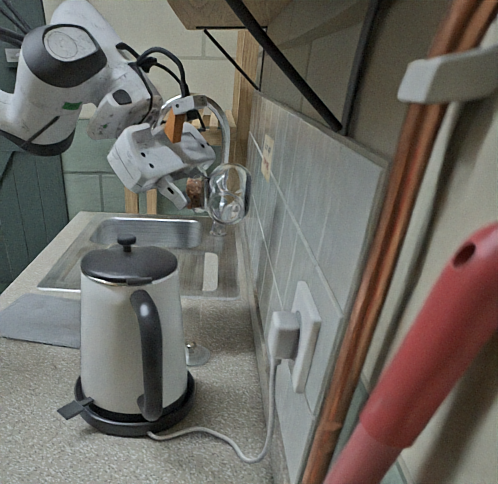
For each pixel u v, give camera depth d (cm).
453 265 15.7
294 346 41.5
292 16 68.7
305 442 40.4
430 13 25.1
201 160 66.2
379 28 31.7
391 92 28.2
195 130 68.3
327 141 39.1
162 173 59.0
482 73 17.9
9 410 61.6
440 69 17.8
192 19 87.6
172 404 58.4
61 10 58.0
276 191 67.4
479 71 17.8
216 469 52.9
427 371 16.9
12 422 59.6
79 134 187.3
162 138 62.4
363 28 32.4
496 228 14.5
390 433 18.9
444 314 15.8
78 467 53.0
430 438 21.1
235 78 165.5
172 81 172.3
